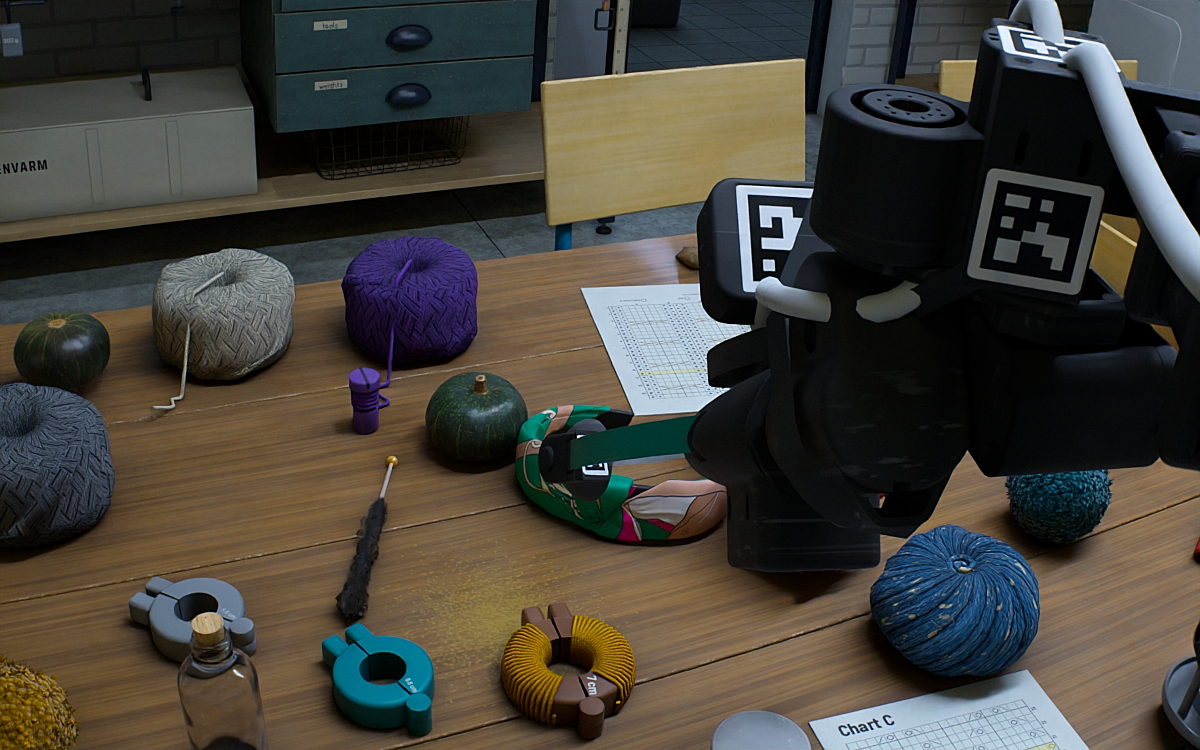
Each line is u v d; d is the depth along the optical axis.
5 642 0.632
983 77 0.300
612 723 0.637
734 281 0.411
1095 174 0.285
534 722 0.632
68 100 2.464
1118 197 0.328
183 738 0.591
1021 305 0.306
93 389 0.873
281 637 0.668
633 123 1.441
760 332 0.386
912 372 0.322
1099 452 0.312
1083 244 0.294
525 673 0.637
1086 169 0.311
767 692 0.668
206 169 2.515
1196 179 0.260
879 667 0.692
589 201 1.434
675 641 0.701
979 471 0.886
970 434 0.328
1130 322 0.324
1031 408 0.301
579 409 0.871
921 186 0.302
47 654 0.629
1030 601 0.670
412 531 0.769
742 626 0.717
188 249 2.720
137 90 2.550
